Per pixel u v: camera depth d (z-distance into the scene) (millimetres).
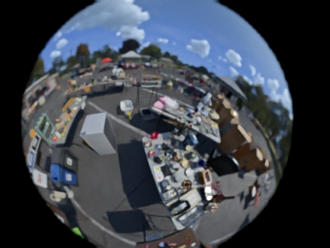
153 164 911
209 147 2120
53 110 1687
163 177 803
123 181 1179
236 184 1094
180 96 4383
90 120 1036
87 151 1355
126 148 1711
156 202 983
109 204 734
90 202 579
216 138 1430
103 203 700
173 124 2509
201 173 805
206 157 1851
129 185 1151
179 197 607
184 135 1016
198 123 1585
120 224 449
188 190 697
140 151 1734
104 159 1383
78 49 8715
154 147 1088
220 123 2813
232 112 2134
